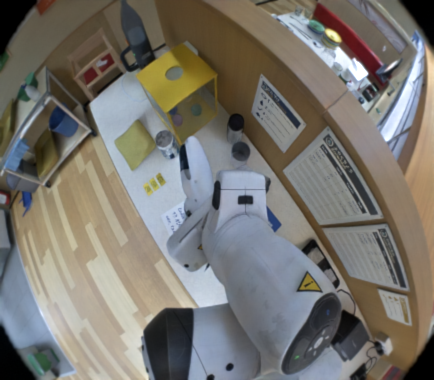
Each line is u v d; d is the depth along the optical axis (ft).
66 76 4.217
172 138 2.081
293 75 1.089
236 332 0.515
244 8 1.208
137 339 4.463
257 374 0.477
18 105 2.917
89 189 5.277
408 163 1.036
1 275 4.371
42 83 2.972
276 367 0.324
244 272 0.486
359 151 0.975
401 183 0.941
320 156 1.392
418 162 1.029
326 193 1.591
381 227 1.082
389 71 2.365
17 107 2.907
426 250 0.841
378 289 1.406
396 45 2.563
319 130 1.253
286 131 1.625
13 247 4.775
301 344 0.310
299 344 0.309
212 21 1.441
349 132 0.997
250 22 1.166
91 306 4.596
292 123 1.476
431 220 0.933
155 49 6.152
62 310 4.481
